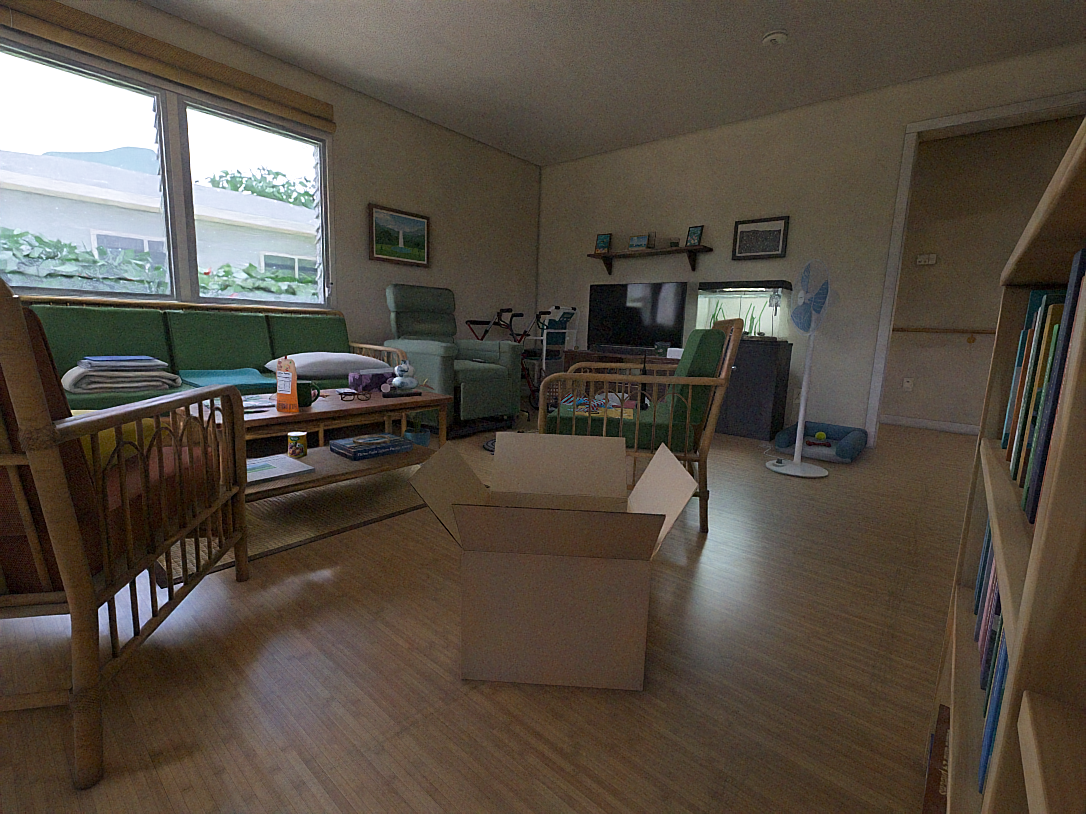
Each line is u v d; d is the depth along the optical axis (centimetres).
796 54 295.9
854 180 344.4
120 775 84.9
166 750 90.0
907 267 434.4
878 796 86.0
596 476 145.1
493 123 413.4
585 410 218.0
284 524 187.8
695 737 96.9
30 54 241.3
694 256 419.1
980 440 81.9
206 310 308.3
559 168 505.4
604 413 198.3
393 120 387.6
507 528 97.4
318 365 287.3
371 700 103.3
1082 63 272.7
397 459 221.3
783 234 374.1
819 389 370.0
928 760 79.5
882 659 122.4
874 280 342.1
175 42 281.3
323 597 140.6
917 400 438.3
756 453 326.3
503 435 152.1
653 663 117.8
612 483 144.0
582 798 83.6
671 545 182.5
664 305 420.0
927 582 161.9
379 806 81.0
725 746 95.1
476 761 89.9
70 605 80.3
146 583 144.7
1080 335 20.9
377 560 163.2
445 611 135.9
